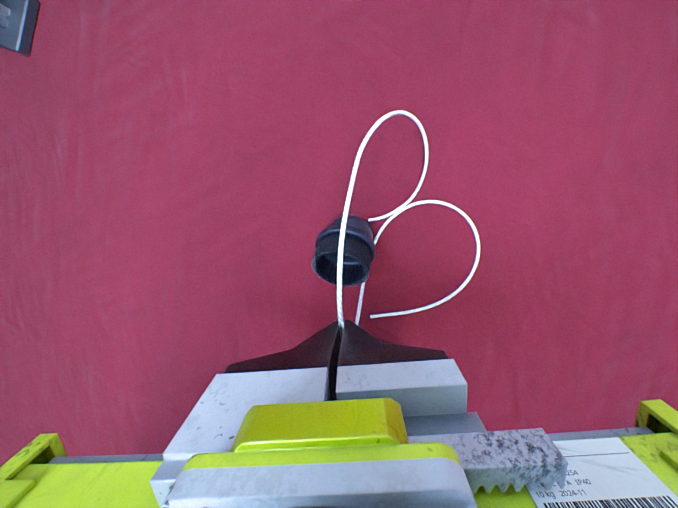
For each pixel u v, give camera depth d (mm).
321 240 198
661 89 200
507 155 222
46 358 325
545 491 58
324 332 129
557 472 55
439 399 77
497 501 57
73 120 294
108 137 287
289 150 254
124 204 290
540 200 220
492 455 57
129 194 288
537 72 214
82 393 319
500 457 57
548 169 217
